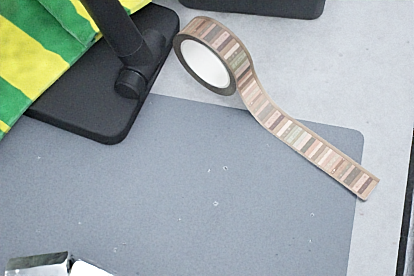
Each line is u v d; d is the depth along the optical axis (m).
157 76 0.532
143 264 0.479
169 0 0.562
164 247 0.484
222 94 0.525
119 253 0.482
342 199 0.499
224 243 0.486
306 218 0.493
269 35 0.551
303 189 0.501
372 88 0.535
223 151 0.511
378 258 0.486
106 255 0.481
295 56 0.544
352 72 0.540
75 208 0.494
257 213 0.494
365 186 0.500
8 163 0.505
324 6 0.562
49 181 0.501
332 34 0.552
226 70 0.503
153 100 0.526
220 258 0.482
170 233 0.488
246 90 0.513
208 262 0.481
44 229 0.488
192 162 0.508
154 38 0.518
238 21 0.555
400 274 0.482
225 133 0.517
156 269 0.478
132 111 0.509
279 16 0.553
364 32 0.553
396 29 0.555
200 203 0.496
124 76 0.505
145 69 0.508
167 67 0.539
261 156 0.510
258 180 0.504
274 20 0.556
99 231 0.488
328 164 0.507
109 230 0.488
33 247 0.483
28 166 0.505
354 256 0.486
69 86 0.516
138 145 0.512
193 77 0.534
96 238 0.486
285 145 0.514
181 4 0.560
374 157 0.514
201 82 0.532
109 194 0.498
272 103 0.523
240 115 0.522
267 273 0.479
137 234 0.487
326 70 0.540
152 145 0.512
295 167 0.508
